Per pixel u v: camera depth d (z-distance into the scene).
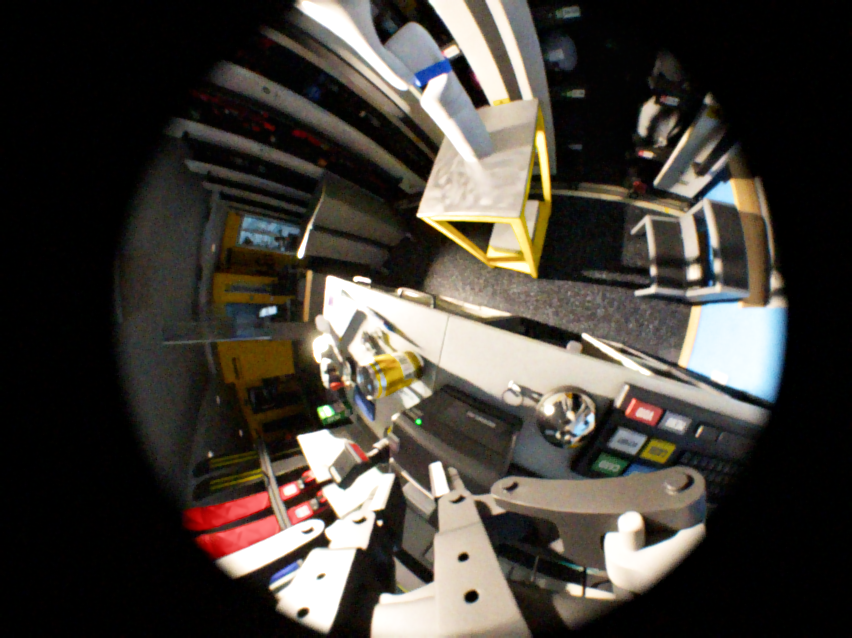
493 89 0.342
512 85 0.282
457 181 0.383
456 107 0.204
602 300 0.706
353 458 0.231
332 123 0.522
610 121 0.487
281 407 3.998
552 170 0.704
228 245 1.969
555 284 0.855
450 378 0.274
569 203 0.773
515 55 0.185
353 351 0.470
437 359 0.289
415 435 0.152
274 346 3.115
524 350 0.210
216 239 1.501
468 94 0.581
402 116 0.495
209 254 1.340
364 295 0.428
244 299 2.338
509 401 0.218
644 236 0.537
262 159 0.607
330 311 0.590
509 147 0.299
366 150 0.795
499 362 0.229
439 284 1.308
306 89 0.289
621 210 0.598
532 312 0.932
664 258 0.385
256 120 0.370
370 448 0.411
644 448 0.090
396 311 0.350
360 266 2.032
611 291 0.675
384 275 1.713
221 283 1.819
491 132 0.321
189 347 0.938
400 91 0.386
